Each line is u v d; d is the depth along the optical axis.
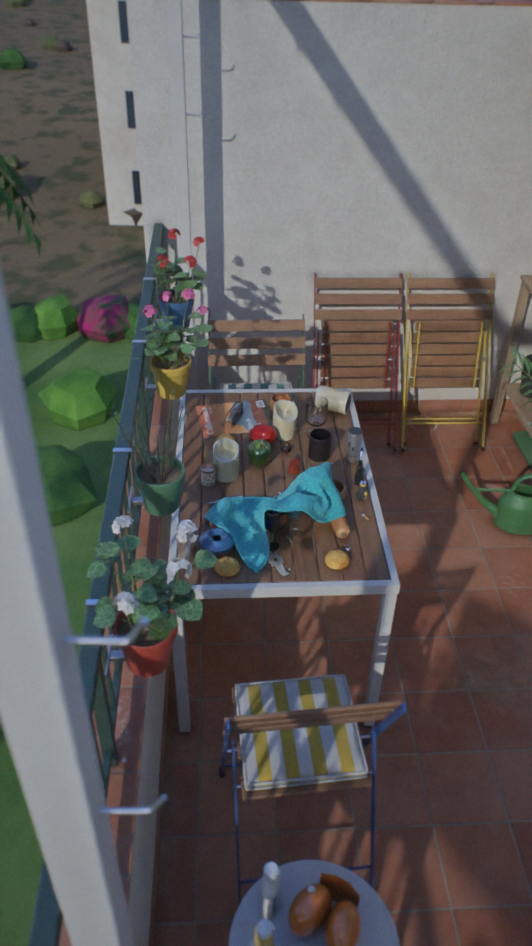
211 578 2.327
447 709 2.840
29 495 0.554
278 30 3.190
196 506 2.584
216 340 3.490
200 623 3.128
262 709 2.253
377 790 2.583
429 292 3.946
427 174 3.583
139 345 2.723
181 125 3.127
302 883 1.907
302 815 2.508
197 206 3.609
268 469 2.753
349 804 2.542
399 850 2.428
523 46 3.281
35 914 1.251
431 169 3.571
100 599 1.762
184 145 3.174
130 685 2.140
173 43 2.947
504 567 3.428
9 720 0.678
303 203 3.631
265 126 3.413
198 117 3.374
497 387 4.198
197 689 2.879
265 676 2.933
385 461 4.015
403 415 4.008
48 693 0.659
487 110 3.429
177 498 2.313
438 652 3.046
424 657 3.025
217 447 2.682
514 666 3.002
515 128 3.482
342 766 2.116
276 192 3.592
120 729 2.031
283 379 4.208
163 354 2.696
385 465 3.989
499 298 3.990
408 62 3.292
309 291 3.903
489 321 3.942
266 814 2.507
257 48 3.225
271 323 3.493
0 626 0.605
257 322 3.487
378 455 4.055
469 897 2.322
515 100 3.410
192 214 3.631
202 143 3.441
